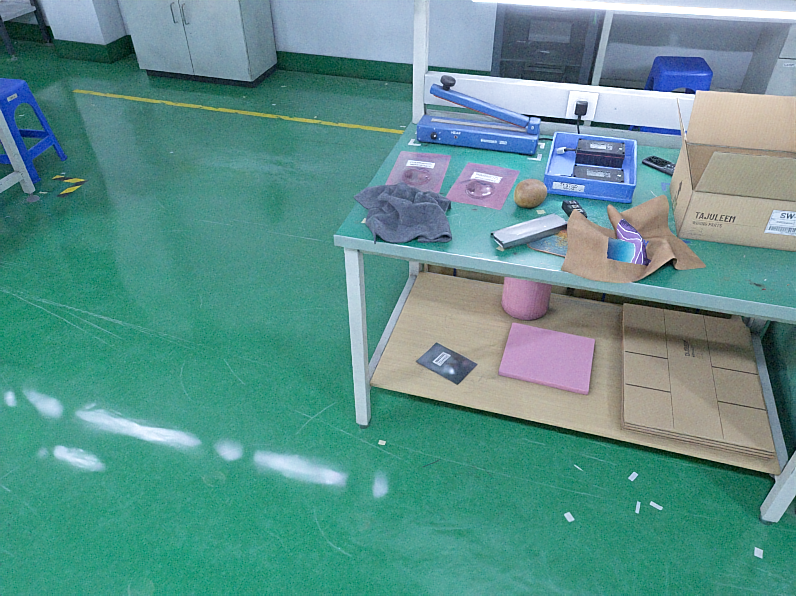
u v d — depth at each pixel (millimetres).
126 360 2388
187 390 2267
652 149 1970
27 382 2304
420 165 1872
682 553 1783
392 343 2169
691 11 1561
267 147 3805
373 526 1846
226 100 4376
